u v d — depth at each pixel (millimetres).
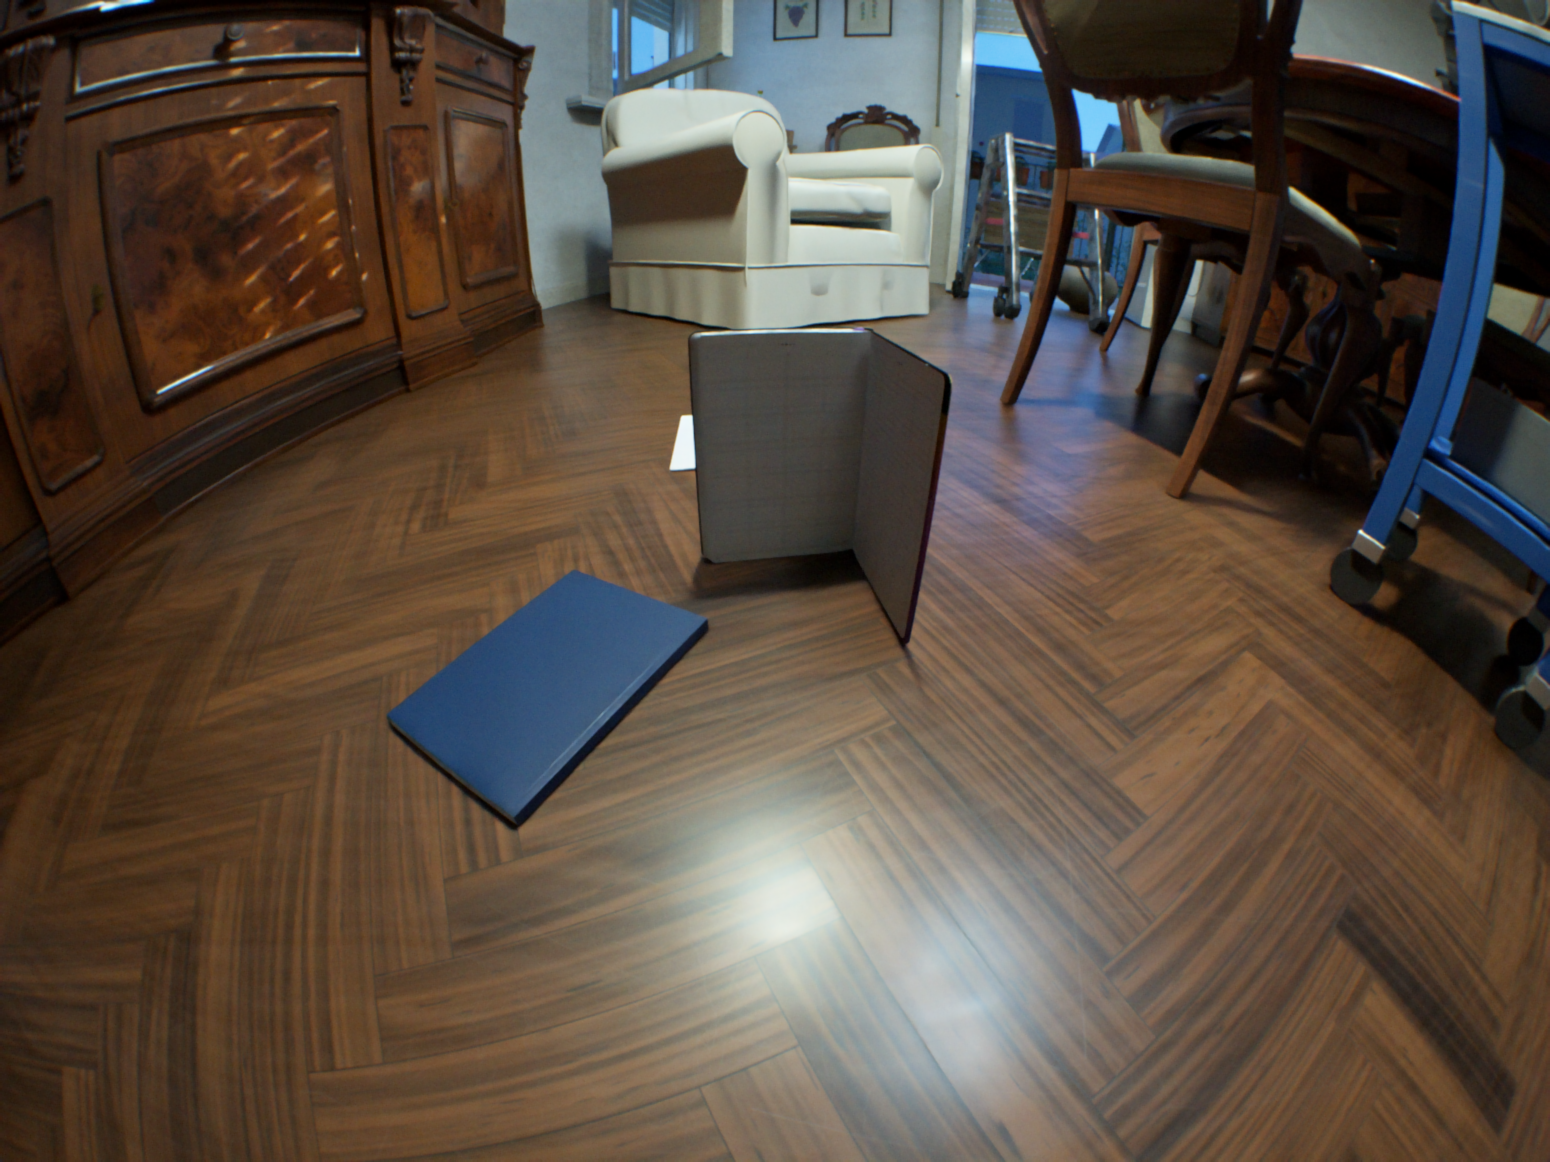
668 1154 164
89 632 396
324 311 861
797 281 1420
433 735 334
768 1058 204
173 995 154
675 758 346
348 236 840
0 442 285
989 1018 214
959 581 507
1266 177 434
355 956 215
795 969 240
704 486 479
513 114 1263
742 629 449
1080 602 483
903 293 1705
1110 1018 205
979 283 3374
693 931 255
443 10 725
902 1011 221
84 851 195
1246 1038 176
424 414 954
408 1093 165
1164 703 378
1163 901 252
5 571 337
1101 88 566
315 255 790
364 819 286
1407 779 282
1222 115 651
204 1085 122
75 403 405
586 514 604
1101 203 697
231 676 372
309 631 430
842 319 1585
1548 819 188
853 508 521
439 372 1178
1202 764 328
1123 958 230
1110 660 419
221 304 636
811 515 513
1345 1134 107
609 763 340
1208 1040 182
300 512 633
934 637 444
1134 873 270
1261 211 462
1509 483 274
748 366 423
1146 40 439
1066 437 850
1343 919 212
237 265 636
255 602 463
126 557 548
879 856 292
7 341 242
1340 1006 169
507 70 1147
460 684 374
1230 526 625
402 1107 158
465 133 1054
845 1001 226
